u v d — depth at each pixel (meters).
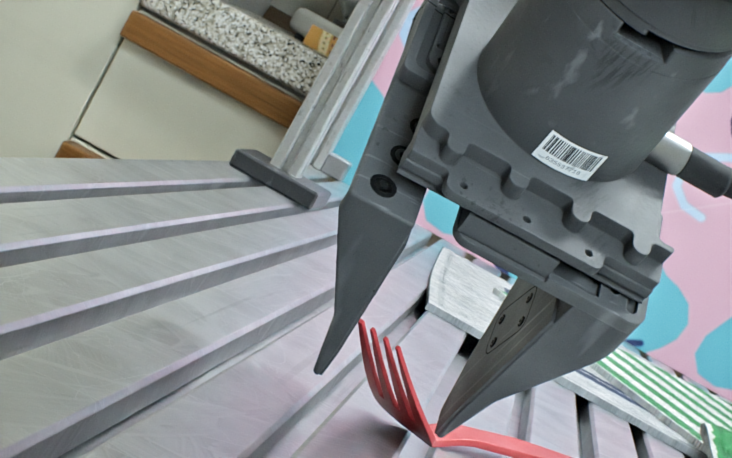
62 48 1.497
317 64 1.452
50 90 1.500
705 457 0.828
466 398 0.489
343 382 0.604
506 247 0.441
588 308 0.447
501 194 0.437
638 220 0.447
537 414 0.694
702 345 1.301
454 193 0.430
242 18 1.457
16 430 0.317
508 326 0.489
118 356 0.415
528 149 0.443
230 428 0.406
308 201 0.989
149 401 0.426
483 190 0.435
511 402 0.689
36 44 1.499
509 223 0.433
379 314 0.730
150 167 0.793
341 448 0.448
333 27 1.689
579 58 0.419
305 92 1.455
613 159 0.442
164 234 0.666
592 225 0.446
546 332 0.458
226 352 0.518
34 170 0.610
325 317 0.644
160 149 1.492
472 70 0.456
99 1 1.491
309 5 2.043
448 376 0.746
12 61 1.503
